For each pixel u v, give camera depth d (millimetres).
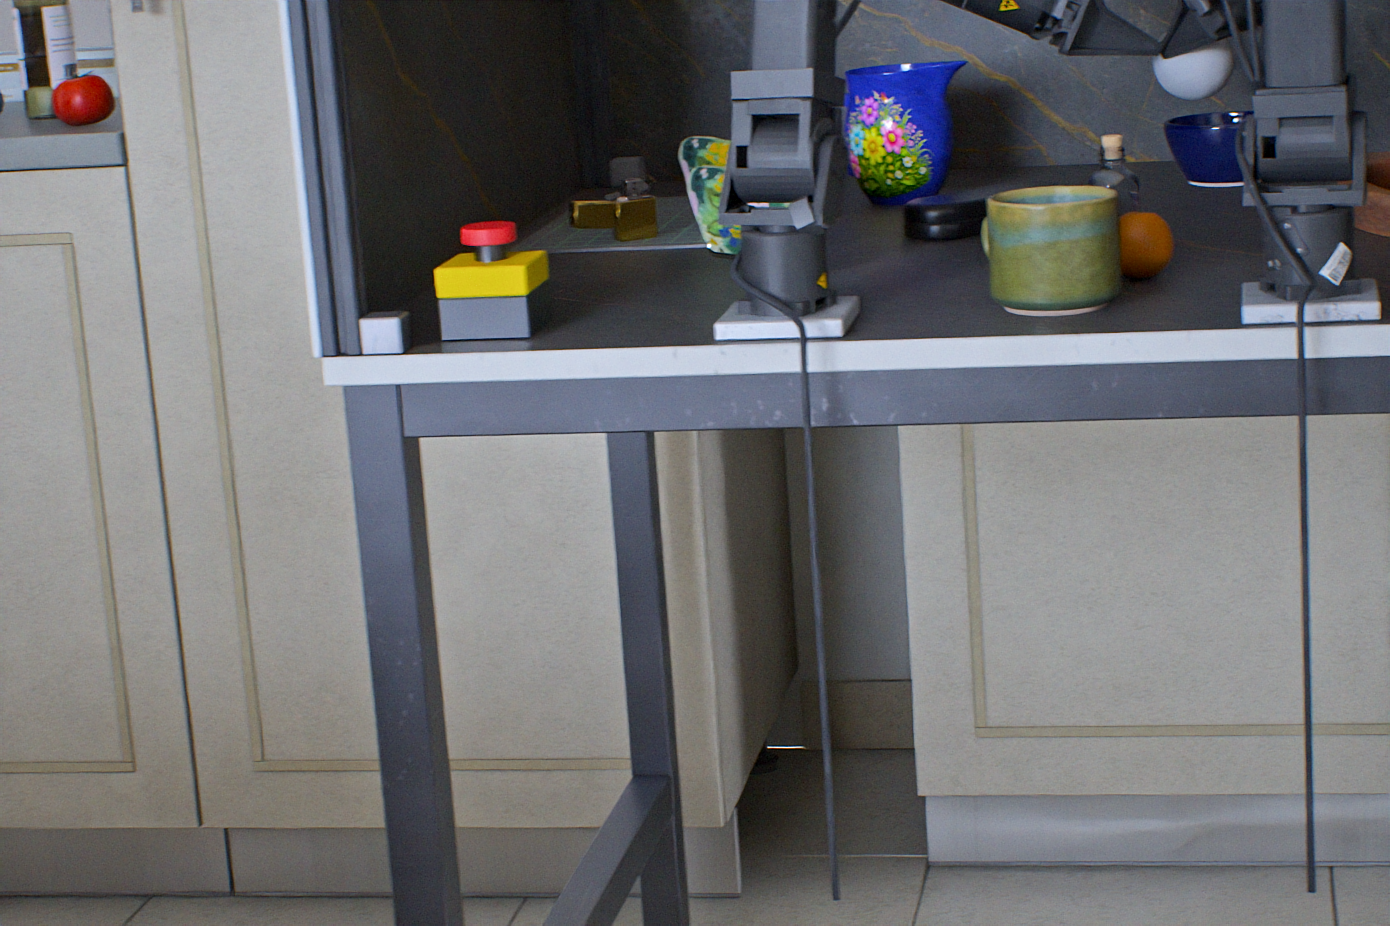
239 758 3200
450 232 2393
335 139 2019
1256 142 1979
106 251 3085
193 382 3103
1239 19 2230
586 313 2164
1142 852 3224
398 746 2132
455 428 2064
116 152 3046
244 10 2995
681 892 3008
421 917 2162
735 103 2027
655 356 2014
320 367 3074
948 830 3258
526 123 2649
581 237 2526
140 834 3327
